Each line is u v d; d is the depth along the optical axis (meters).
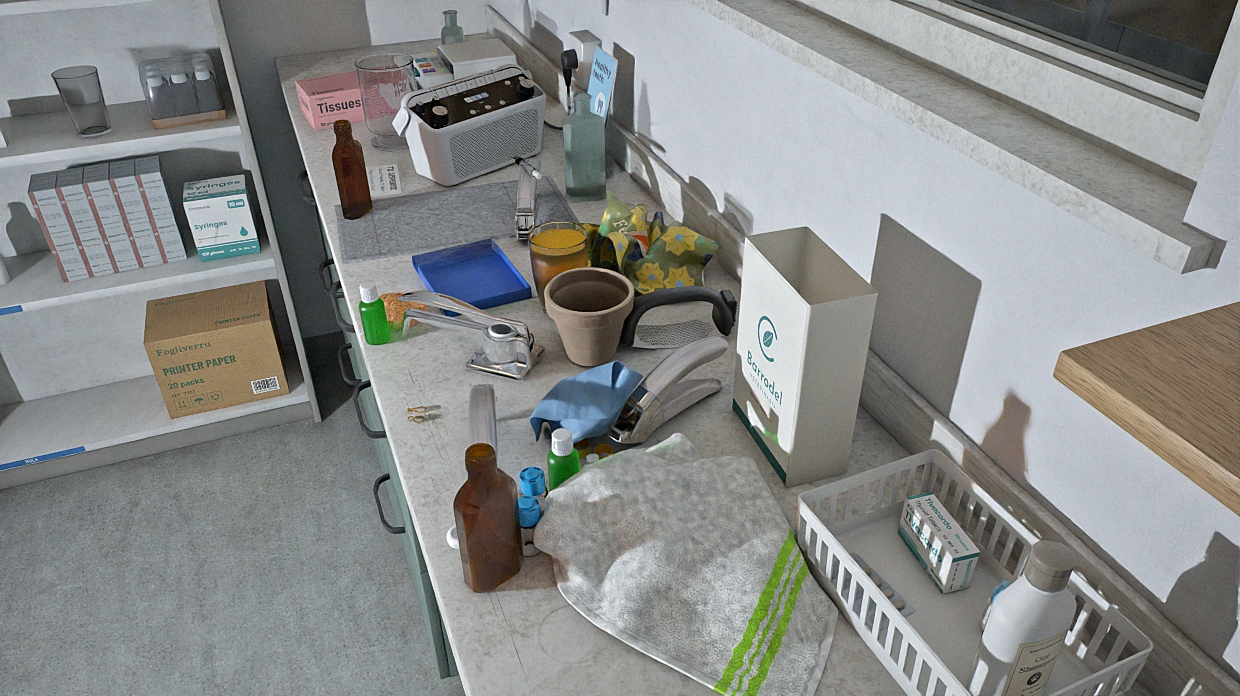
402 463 1.048
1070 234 0.787
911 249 0.995
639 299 1.216
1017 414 0.898
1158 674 0.783
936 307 0.977
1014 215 0.843
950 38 0.947
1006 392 0.905
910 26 1.000
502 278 1.372
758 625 0.840
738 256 1.353
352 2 2.298
